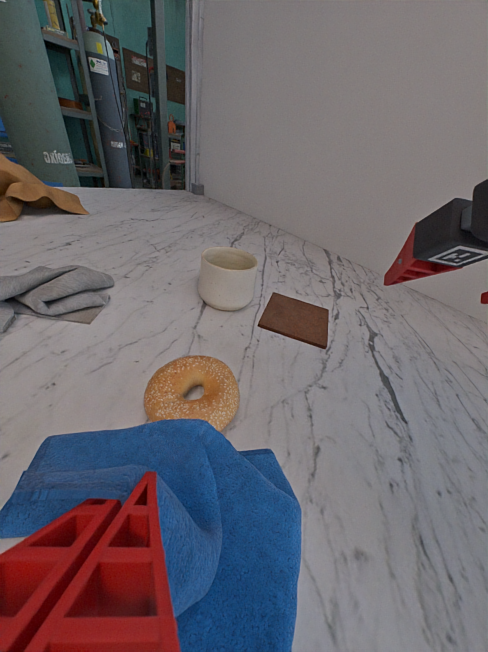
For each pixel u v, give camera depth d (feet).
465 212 0.324
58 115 3.190
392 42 1.333
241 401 0.716
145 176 15.880
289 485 0.539
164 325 0.921
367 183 1.694
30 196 1.443
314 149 1.862
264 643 0.354
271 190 2.281
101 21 4.961
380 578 0.455
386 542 0.503
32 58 2.713
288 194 2.170
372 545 0.494
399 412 0.795
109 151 6.587
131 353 0.782
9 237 1.242
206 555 0.349
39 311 0.788
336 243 2.023
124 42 11.904
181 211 2.227
